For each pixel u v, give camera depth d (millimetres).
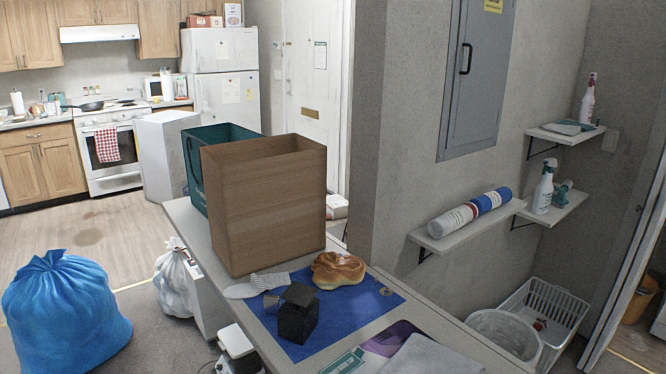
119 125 3381
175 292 1975
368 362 703
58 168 3172
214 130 1361
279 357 713
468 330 785
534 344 1388
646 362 1643
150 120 3105
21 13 2787
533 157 1548
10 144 2848
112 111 3304
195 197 1323
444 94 986
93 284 1553
